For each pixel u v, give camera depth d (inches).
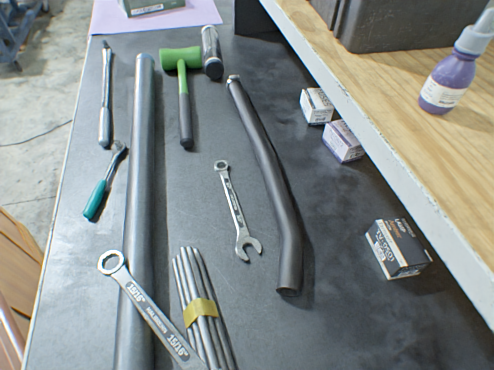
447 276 19.23
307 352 16.44
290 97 31.76
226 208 22.58
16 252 46.48
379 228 19.29
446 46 16.73
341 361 16.17
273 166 23.27
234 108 30.50
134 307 16.05
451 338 16.91
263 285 18.82
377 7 14.36
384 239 18.86
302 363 16.10
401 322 17.45
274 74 34.66
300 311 17.82
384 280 19.05
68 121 89.50
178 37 40.53
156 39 40.13
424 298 18.33
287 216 20.30
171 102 31.11
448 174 10.80
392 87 14.35
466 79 11.53
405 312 17.80
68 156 26.03
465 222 9.49
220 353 15.30
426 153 11.48
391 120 12.75
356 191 23.67
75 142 27.17
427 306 18.03
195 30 41.91
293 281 17.45
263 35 41.01
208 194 23.43
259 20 40.33
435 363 16.12
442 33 16.02
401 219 19.70
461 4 14.89
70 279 19.03
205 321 15.72
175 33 41.29
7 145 82.93
